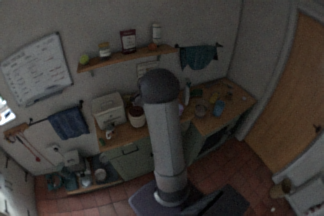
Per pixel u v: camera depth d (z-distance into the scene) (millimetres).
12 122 661
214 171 1435
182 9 883
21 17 353
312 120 674
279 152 1144
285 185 899
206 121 1101
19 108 666
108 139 813
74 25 625
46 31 536
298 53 707
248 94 1425
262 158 1431
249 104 1278
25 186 794
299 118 851
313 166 559
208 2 914
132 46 817
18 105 638
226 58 1499
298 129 868
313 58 546
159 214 394
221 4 970
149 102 293
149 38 939
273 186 1044
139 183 1343
